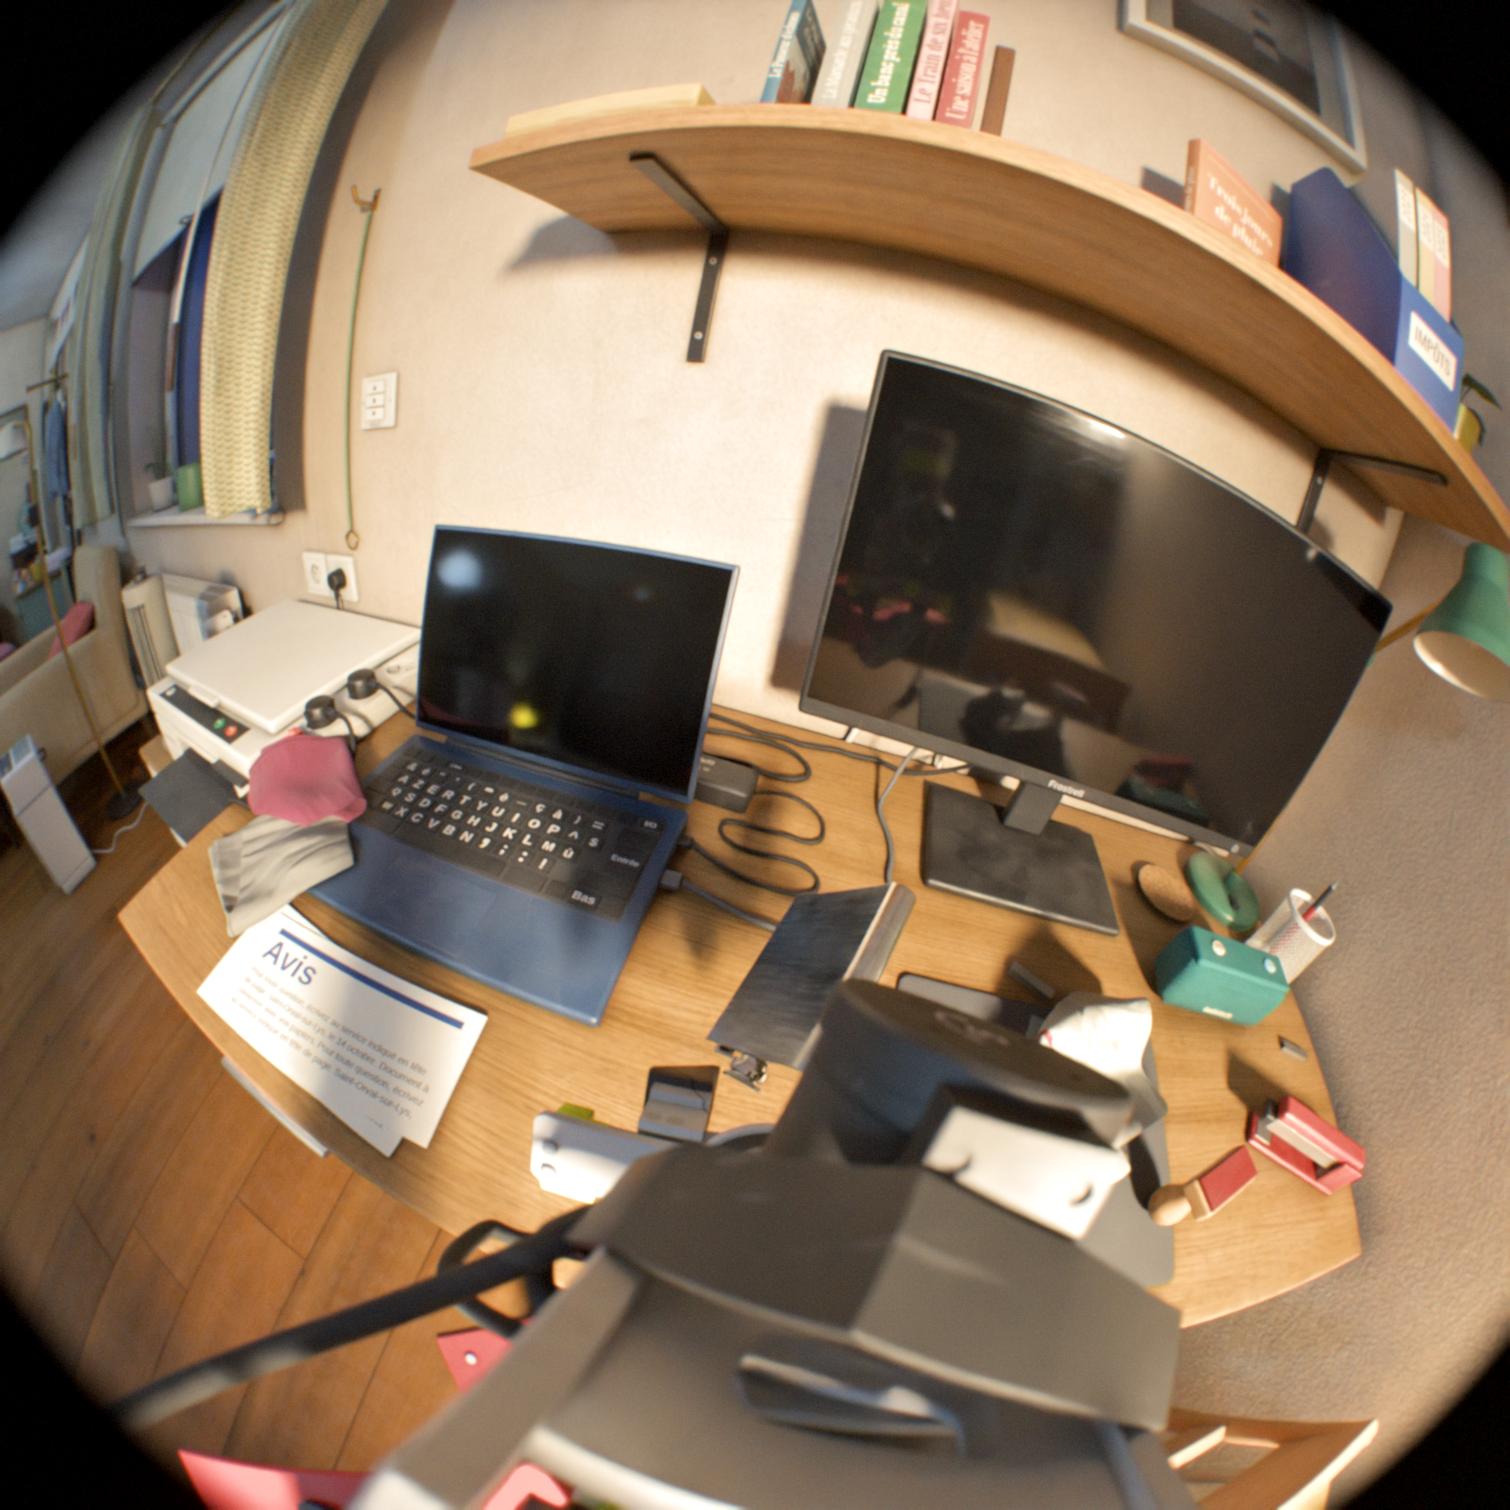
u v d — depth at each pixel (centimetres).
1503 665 14.4
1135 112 16.4
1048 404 29.9
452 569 43.8
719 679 67.2
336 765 40.6
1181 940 38.5
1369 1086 24.1
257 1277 31.2
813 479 51.5
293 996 25.0
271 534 68.7
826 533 54.5
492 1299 49.7
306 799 35.6
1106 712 41.2
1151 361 35.1
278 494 63.5
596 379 48.8
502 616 44.7
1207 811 42.7
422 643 46.2
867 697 46.8
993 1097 5.3
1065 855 53.0
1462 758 22.8
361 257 37.9
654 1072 18.1
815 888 44.8
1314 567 27.9
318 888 31.5
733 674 66.4
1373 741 37.3
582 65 22.0
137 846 86.1
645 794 51.0
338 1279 40.4
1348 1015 31.3
